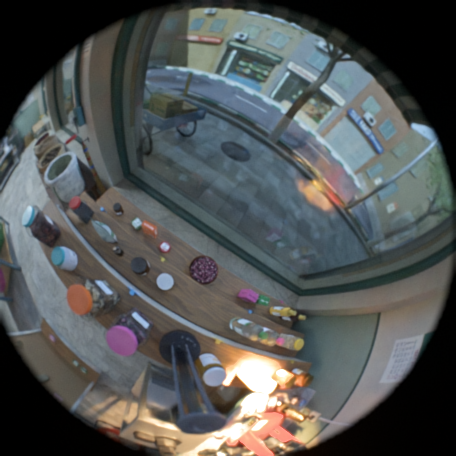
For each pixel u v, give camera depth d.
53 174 0.626
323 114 6.399
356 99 3.199
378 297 0.454
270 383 0.330
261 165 2.459
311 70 3.435
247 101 4.294
